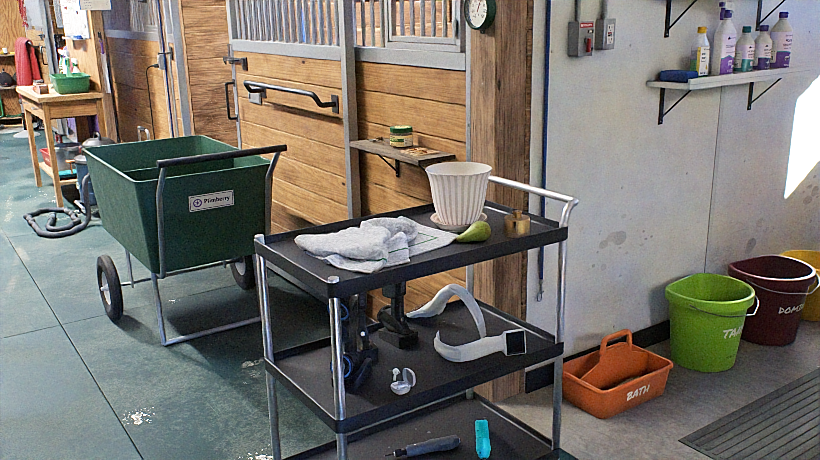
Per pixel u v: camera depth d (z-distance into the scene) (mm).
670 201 3248
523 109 2676
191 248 3341
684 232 3352
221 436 2750
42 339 3598
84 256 4789
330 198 3621
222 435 2756
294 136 3833
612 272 3138
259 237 2071
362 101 3355
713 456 2553
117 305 3655
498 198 2703
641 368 3026
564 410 2868
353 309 2015
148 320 3785
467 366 2137
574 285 3025
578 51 2681
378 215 2296
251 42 4054
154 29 5677
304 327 3658
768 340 3342
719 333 3058
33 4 9282
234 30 4267
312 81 3564
